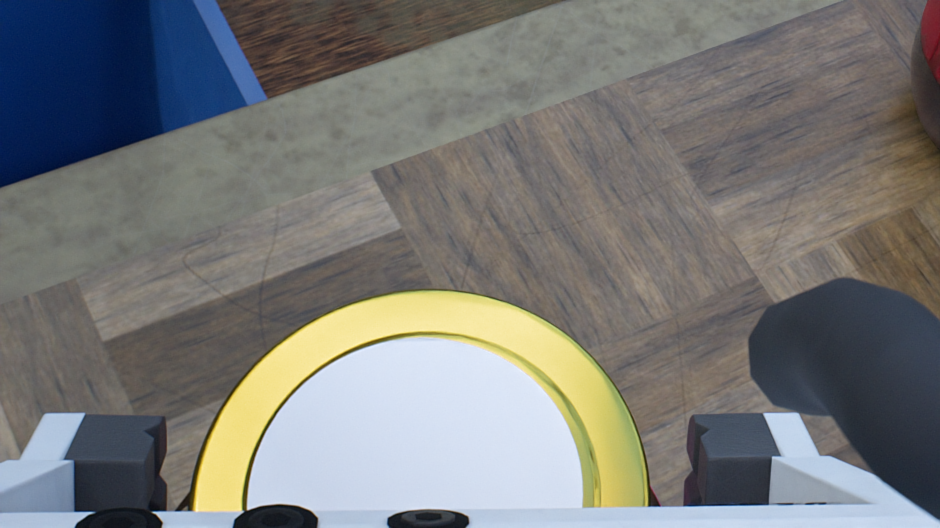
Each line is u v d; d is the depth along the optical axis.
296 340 0.227
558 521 0.183
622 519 0.185
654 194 0.583
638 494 0.222
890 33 0.648
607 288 0.557
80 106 1.679
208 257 0.536
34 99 1.640
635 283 0.561
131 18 1.627
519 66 0.607
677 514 0.187
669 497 0.518
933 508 0.073
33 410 0.495
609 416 0.227
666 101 0.608
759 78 0.623
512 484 0.220
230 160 0.561
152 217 0.542
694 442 0.235
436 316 0.231
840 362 0.076
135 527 0.174
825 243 0.585
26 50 1.595
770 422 0.236
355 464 0.219
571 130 0.593
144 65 1.661
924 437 0.071
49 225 0.534
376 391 0.224
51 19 1.587
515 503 0.219
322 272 0.540
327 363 0.225
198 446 0.498
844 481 0.217
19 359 0.503
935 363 0.073
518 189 0.574
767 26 0.641
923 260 0.588
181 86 1.583
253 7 1.892
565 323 0.547
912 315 0.077
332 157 0.569
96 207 0.541
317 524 0.178
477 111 0.592
